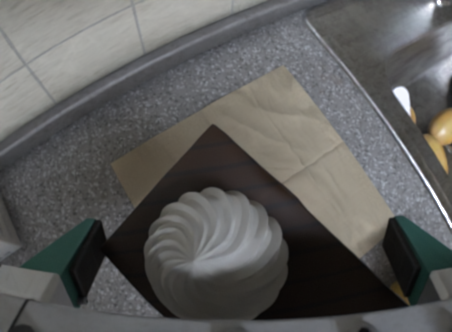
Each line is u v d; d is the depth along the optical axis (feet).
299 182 1.067
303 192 1.060
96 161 1.060
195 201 0.276
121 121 1.103
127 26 0.916
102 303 0.935
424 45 1.421
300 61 1.203
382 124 1.151
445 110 1.664
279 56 1.204
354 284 0.298
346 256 0.302
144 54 1.082
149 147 1.078
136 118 1.108
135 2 0.847
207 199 0.271
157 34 1.028
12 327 0.165
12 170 1.034
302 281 0.304
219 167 0.326
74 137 1.079
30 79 0.846
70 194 1.025
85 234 0.318
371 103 1.163
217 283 0.246
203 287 0.245
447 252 0.266
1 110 0.862
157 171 1.059
